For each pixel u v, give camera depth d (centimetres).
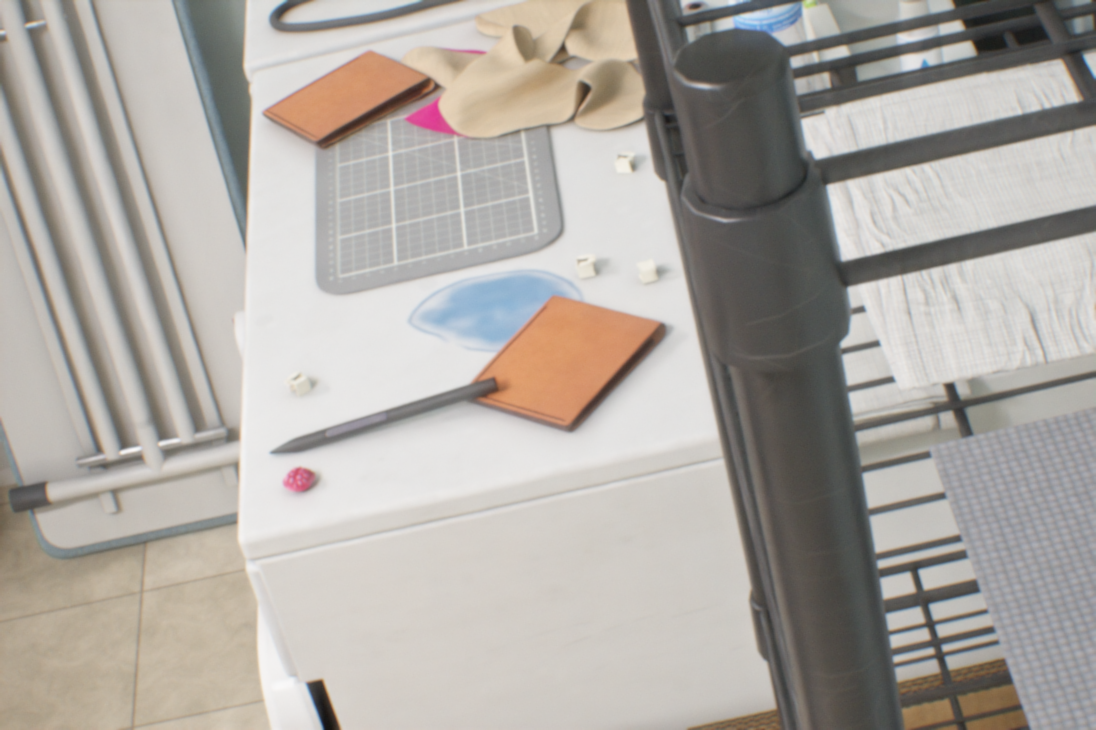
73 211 268.4
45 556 294.7
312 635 155.6
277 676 169.5
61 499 284.4
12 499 283.6
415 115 186.8
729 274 52.0
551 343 158.4
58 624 283.7
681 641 158.6
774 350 52.9
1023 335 96.0
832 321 53.1
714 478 151.3
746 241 51.4
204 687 269.8
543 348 158.2
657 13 59.2
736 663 160.2
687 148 51.4
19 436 284.2
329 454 155.7
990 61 54.0
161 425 284.6
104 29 263.4
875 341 98.4
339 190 180.7
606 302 162.9
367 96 188.9
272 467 155.8
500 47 187.8
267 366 165.0
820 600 57.6
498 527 151.9
